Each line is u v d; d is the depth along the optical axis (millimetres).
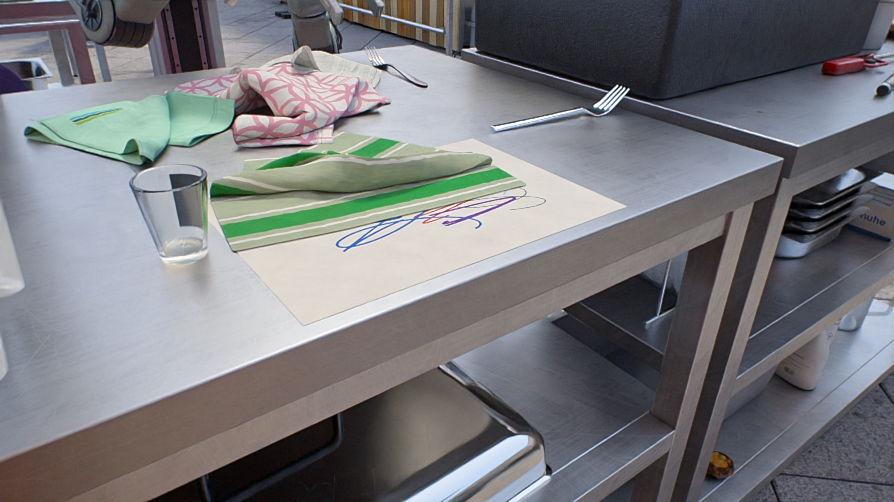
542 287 475
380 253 449
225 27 6158
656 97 818
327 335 366
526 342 949
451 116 745
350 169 526
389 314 389
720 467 1195
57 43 2217
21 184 545
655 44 792
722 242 667
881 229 1266
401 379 444
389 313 389
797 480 1380
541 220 502
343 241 464
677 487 979
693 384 769
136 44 1038
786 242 1165
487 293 439
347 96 721
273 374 353
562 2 893
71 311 380
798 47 973
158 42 1404
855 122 755
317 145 643
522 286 460
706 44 821
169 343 354
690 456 939
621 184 571
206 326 369
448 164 573
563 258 477
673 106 801
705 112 780
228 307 387
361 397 427
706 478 1204
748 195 625
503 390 854
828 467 1414
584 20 871
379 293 403
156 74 1446
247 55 5063
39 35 5624
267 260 437
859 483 1376
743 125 736
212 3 1427
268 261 436
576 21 882
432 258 444
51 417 302
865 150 842
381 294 402
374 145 647
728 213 649
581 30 880
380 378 431
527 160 620
